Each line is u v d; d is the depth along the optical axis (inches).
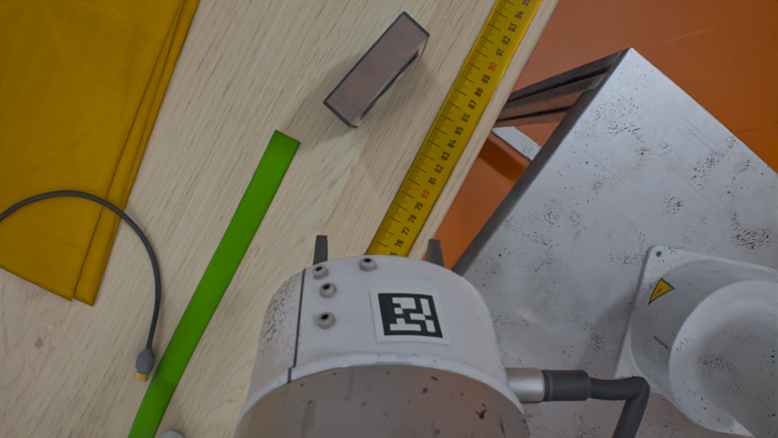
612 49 48.64
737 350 13.59
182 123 14.86
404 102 14.77
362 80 11.74
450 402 4.39
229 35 14.51
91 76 14.46
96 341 15.83
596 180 17.32
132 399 16.11
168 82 14.66
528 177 18.29
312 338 5.56
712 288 15.08
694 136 17.09
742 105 49.32
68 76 14.46
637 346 17.33
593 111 16.99
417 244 15.35
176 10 14.21
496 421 4.51
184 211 15.23
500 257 17.70
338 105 11.83
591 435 18.66
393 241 15.29
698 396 15.25
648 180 17.31
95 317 15.72
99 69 14.43
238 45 14.55
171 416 16.18
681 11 48.06
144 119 14.69
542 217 17.50
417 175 15.01
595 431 18.64
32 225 15.09
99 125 14.66
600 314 17.99
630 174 17.28
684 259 17.50
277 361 5.52
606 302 17.93
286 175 15.07
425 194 15.09
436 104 14.77
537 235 17.59
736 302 14.85
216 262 15.43
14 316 15.73
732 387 13.33
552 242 17.62
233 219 15.24
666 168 17.25
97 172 14.86
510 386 6.10
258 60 14.61
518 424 4.79
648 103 16.94
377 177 15.08
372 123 14.86
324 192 15.14
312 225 15.28
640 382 6.31
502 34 14.43
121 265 15.47
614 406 18.50
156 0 14.16
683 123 17.03
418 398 4.33
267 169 15.03
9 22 14.22
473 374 4.79
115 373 15.98
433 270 6.53
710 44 48.49
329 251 15.39
